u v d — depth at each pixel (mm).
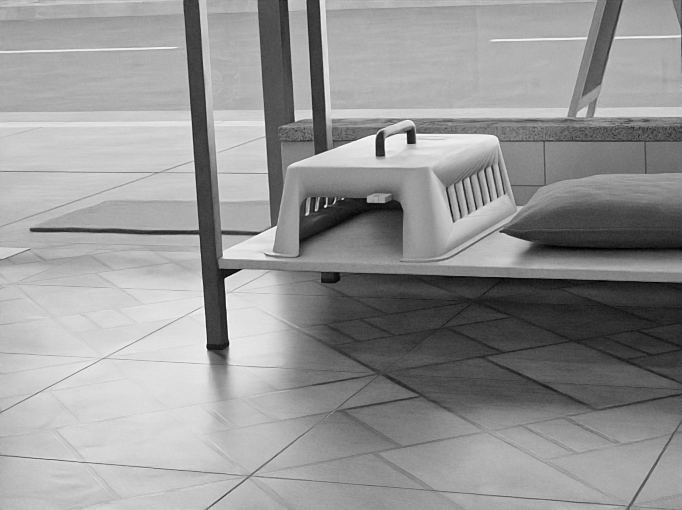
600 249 2757
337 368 2719
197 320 3100
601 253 2725
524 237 2739
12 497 2176
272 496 2129
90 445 2380
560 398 2488
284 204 2840
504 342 2827
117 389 2663
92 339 2998
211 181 2817
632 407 2424
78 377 2747
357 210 3200
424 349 2809
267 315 3111
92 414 2532
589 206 2719
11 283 3517
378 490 2131
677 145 3181
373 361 2750
